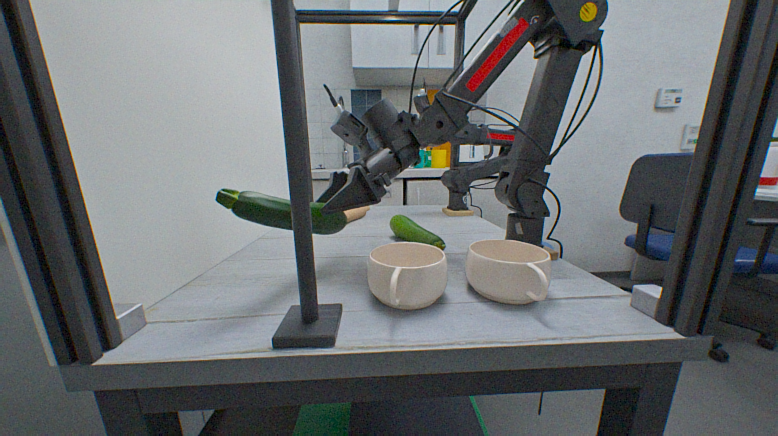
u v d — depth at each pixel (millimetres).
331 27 1598
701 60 1746
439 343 251
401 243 380
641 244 1418
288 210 320
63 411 472
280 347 248
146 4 329
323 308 293
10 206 199
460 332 267
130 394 250
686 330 253
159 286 338
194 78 414
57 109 210
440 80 1584
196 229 410
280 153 780
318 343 248
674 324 269
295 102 222
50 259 209
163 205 348
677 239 259
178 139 377
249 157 588
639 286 302
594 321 282
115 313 262
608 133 1822
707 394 1048
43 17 226
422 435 555
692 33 1707
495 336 260
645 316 290
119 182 289
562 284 368
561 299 328
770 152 1539
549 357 252
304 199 241
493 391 270
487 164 852
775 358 1231
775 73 206
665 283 270
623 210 1556
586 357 254
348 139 417
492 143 845
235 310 314
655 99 1787
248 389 255
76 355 235
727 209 227
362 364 244
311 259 256
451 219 801
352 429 570
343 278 397
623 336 258
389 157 420
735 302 1714
